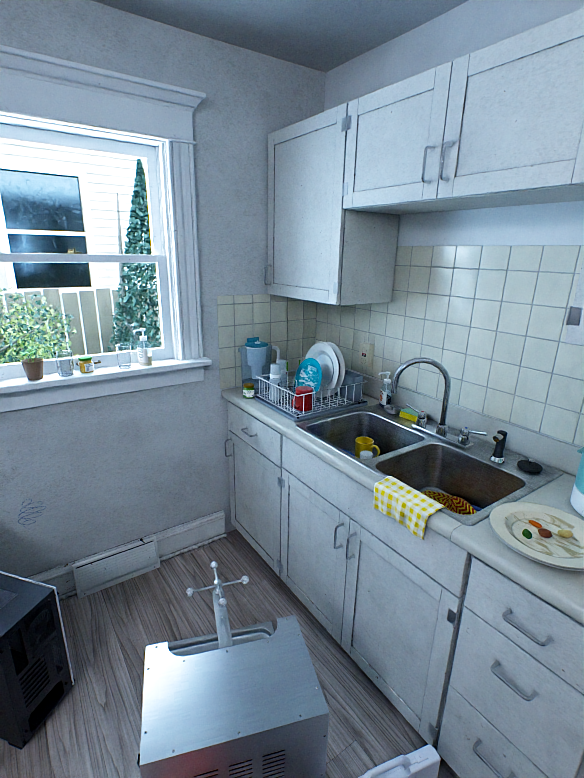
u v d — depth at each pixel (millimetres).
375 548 1426
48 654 1473
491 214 1539
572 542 1071
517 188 1125
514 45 1076
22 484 1825
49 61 1452
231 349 2221
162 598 2050
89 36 1547
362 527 1469
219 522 2463
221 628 1301
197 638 1795
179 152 1810
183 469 2255
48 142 1638
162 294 1991
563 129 1022
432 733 1339
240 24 1670
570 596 918
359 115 1537
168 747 984
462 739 1239
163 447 2155
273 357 2386
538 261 1430
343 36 1751
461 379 1748
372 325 2117
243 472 2218
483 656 1129
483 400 1681
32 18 1447
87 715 1530
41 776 1351
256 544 2217
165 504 2250
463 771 1256
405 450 1584
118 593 2075
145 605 2008
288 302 2345
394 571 1373
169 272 1951
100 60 1584
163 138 1748
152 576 2187
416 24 1642
